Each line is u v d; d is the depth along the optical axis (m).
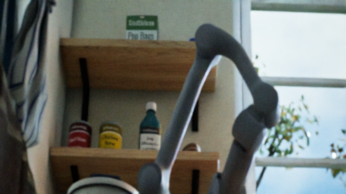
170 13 2.738
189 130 2.547
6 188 1.306
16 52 1.664
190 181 2.365
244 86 2.852
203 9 2.746
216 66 2.493
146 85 2.583
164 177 1.865
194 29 2.711
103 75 2.547
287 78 2.879
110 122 2.389
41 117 1.790
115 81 2.571
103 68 2.518
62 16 2.501
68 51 2.454
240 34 2.928
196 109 2.546
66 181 2.389
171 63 2.487
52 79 2.325
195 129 2.542
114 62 2.492
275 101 1.878
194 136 2.538
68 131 2.543
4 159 1.306
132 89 2.603
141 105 2.585
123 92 2.605
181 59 2.470
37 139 1.771
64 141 2.528
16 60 1.626
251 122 1.871
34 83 1.705
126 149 2.281
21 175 1.418
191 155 2.273
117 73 2.537
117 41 2.436
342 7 3.014
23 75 1.609
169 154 1.896
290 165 2.748
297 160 2.740
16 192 1.335
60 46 2.436
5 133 1.271
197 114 2.565
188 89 1.956
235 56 1.974
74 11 2.741
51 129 2.321
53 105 2.352
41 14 1.729
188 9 2.746
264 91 1.894
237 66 1.972
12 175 1.329
